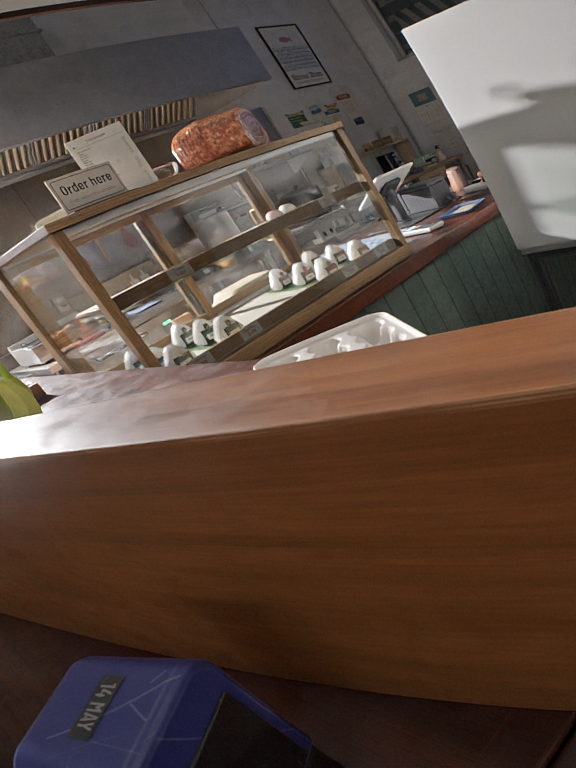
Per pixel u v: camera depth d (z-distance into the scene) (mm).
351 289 1449
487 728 191
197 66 2854
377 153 5107
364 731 212
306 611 197
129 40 3498
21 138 2273
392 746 200
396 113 5339
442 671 192
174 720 128
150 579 231
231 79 3001
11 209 3057
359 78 5013
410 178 4420
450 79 1457
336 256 1664
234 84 3014
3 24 2622
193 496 173
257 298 1692
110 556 232
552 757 169
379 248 1563
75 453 186
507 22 1246
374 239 2088
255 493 160
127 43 2580
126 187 1229
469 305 1850
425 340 153
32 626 382
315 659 225
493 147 1539
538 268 1759
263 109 4228
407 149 5214
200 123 1336
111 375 1070
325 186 4660
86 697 140
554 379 107
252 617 218
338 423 130
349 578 171
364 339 406
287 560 177
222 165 1199
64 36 3197
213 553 193
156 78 2695
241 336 1263
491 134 1513
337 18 4868
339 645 207
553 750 171
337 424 131
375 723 214
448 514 136
